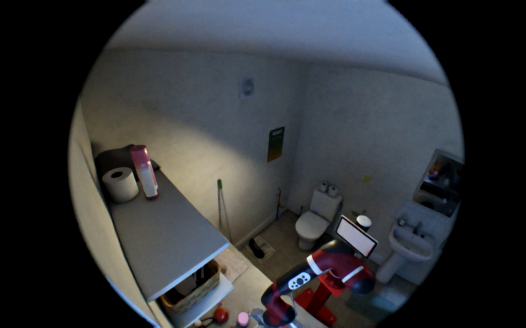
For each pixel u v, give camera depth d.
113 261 0.266
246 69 1.413
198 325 0.896
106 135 0.857
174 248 0.478
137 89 0.898
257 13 0.270
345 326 1.572
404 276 2.011
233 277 1.213
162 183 0.737
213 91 1.269
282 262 2.262
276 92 1.802
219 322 0.950
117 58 0.760
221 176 1.653
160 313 0.421
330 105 2.075
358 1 0.169
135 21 0.270
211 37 0.543
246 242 2.481
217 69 1.224
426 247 1.622
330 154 2.284
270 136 2.003
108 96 0.799
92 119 0.774
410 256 1.561
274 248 2.444
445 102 1.294
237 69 1.349
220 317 0.944
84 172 0.354
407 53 0.414
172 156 1.214
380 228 2.111
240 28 0.396
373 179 2.000
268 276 2.083
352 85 1.832
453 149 1.352
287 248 2.456
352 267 0.637
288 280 0.737
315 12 0.239
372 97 1.737
